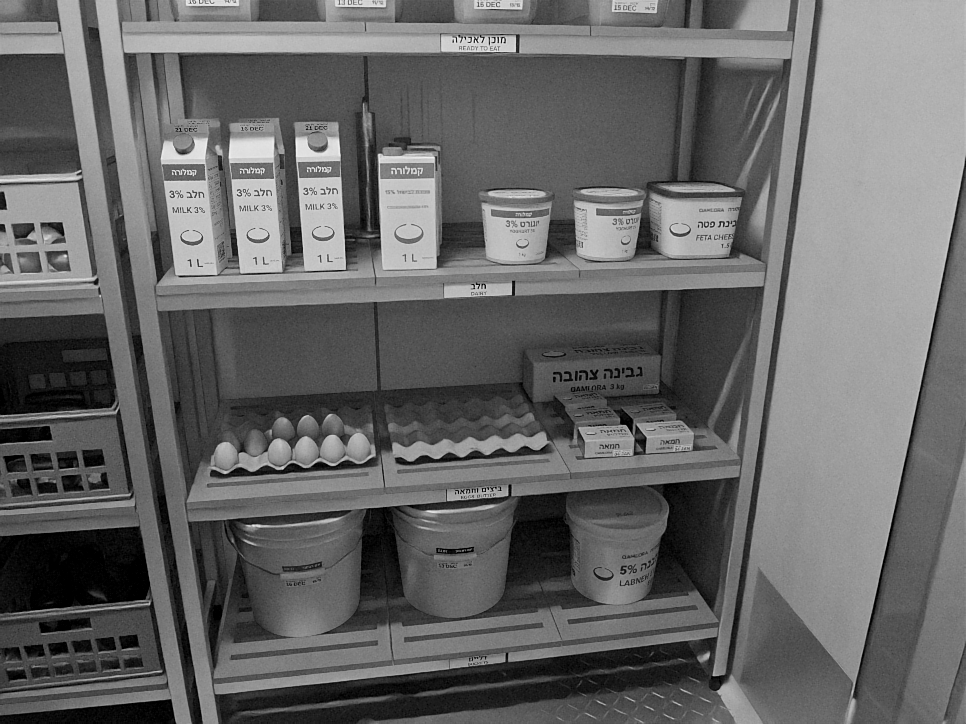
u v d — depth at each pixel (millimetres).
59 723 1634
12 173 1516
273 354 1790
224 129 1611
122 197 1184
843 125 1248
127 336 1258
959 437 1144
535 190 1426
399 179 1287
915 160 1092
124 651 1475
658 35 1240
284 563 1539
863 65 1189
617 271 1364
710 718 1671
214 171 1282
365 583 1797
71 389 1680
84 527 1358
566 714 1682
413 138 1682
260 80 1591
